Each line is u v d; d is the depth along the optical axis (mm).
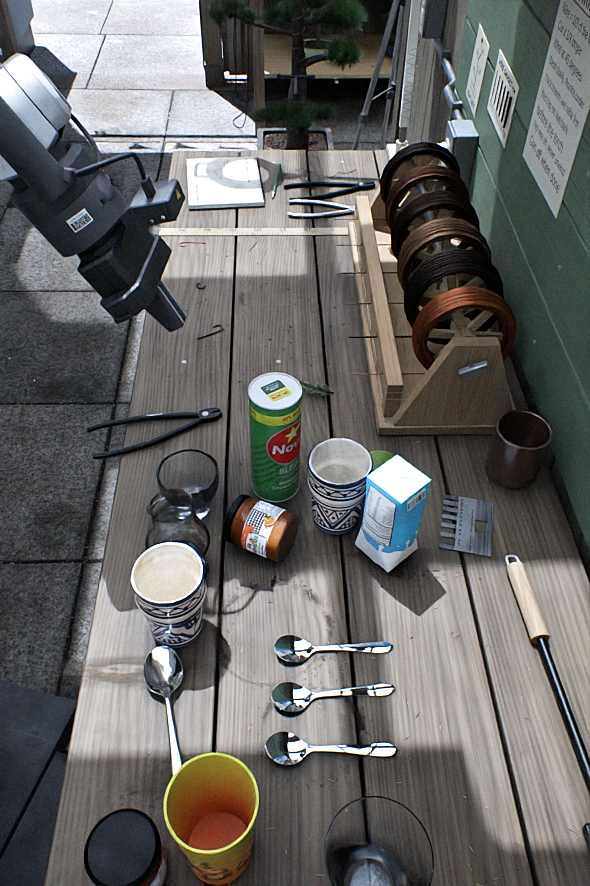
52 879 721
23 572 1971
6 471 2209
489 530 1002
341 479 1001
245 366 1228
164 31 4659
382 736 815
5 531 2061
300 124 1816
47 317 2712
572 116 1018
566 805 771
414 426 1110
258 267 1423
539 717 832
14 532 2059
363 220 1378
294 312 1329
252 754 800
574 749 809
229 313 1325
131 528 1001
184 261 1434
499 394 1068
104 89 4074
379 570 960
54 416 2367
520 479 1036
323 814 760
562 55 1053
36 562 1996
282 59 3646
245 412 1154
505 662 876
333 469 989
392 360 1110
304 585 942
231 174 1644
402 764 795
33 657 1808
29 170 673
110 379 2490
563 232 1052
